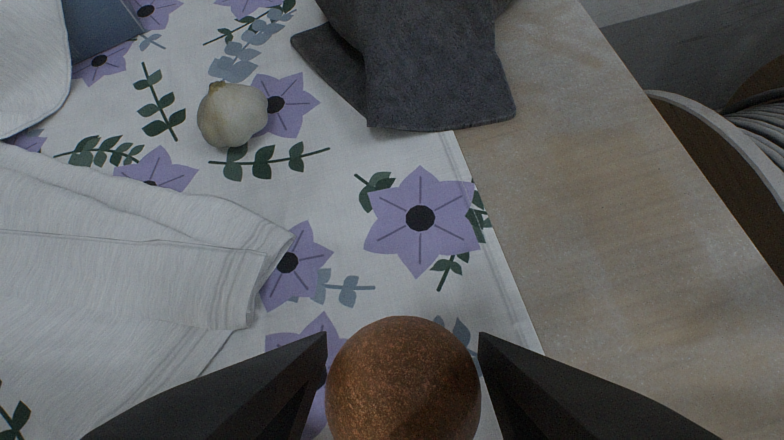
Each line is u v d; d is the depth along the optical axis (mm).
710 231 238
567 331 222
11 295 253
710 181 542
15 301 252
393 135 288
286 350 116
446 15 296
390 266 246
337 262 250
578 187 258
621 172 260
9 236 267
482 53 304
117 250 250
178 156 298
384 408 114
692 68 903
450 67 293
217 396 85
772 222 471
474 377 128
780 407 198
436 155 277
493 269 239
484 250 245
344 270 248
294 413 113
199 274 238
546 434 88
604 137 272
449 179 268
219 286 233
